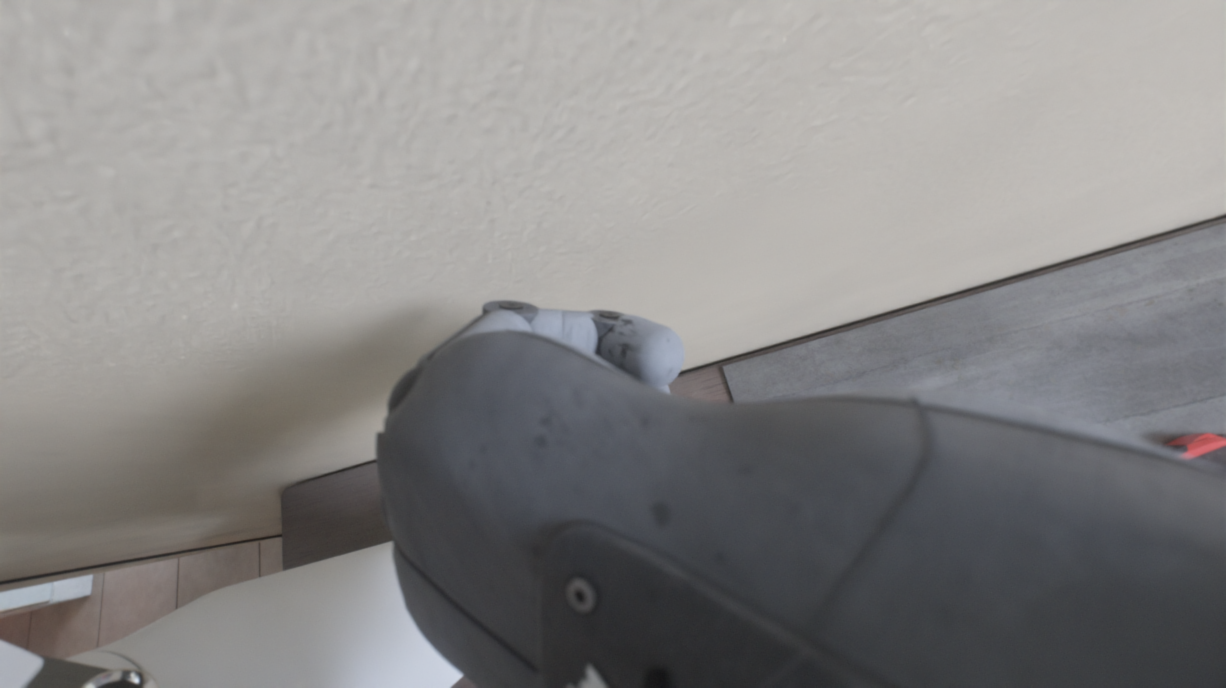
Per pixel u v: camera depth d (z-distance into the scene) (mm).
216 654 112
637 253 128
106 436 163
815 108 88
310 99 61
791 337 291
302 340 129
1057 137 122
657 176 96
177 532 491
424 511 51
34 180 63
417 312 129
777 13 66
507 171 84
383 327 133
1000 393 253
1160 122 129
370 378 173
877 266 193
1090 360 246
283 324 117
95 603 1357
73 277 83
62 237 73
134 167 65
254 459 253
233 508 419
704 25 65
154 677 101
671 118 81
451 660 60
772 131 91
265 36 53
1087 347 248
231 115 61
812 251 158
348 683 131
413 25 55
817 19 69
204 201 73
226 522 513
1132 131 130
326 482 346
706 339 242
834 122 93
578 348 57
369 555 180
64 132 58
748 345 283
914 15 72
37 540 331
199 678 106
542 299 142
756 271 164
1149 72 103
